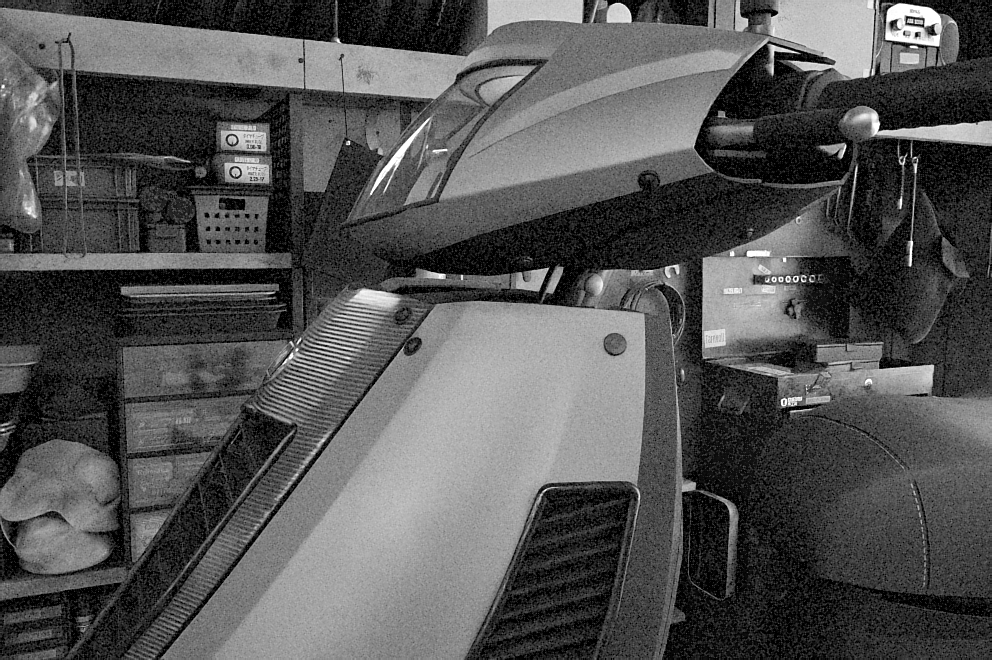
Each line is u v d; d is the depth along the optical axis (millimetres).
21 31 1165
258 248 1382
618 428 514
